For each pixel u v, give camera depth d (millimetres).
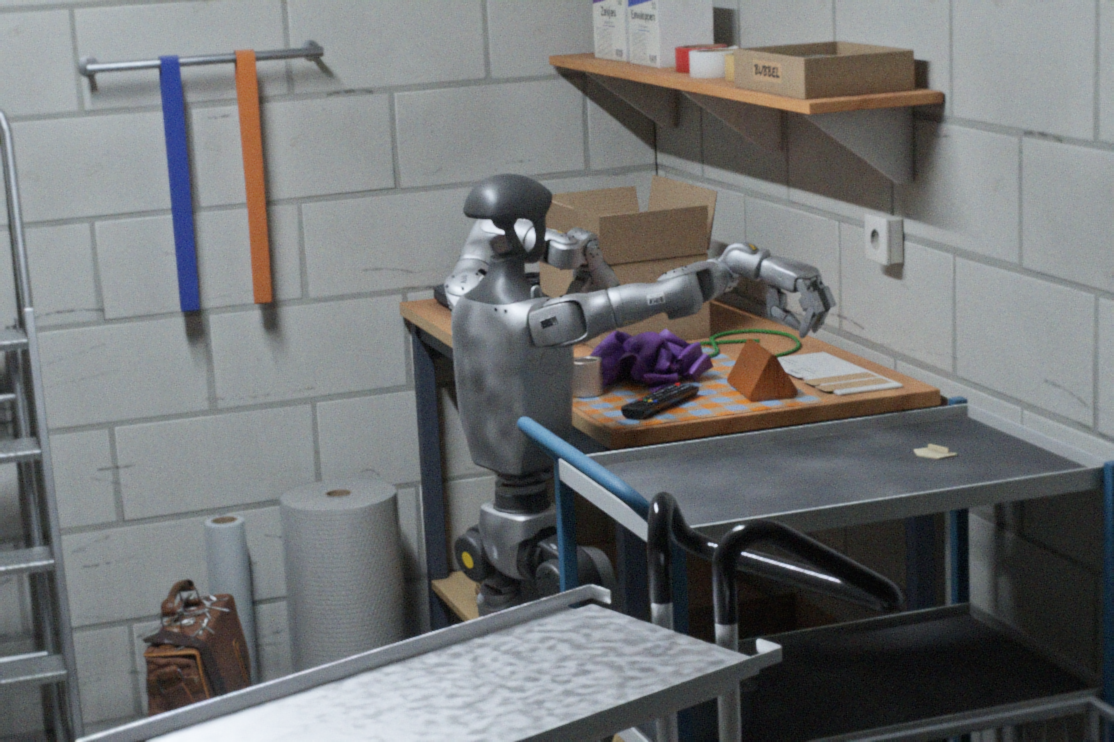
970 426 3676
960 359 3864
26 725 4906
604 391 4011
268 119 4832
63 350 4780
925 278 3953
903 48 3859
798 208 4433
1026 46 3539
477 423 3683
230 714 2452
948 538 3983
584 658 2572
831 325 4346
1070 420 3545
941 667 3576
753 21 4533
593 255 3870
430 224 4995
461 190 5004
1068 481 3310
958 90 3763
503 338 3575
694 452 3595
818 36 4254
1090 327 3454
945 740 4086
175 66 4652
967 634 3722
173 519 4929
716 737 3309
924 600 3991
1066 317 3518
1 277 4710
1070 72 3426
